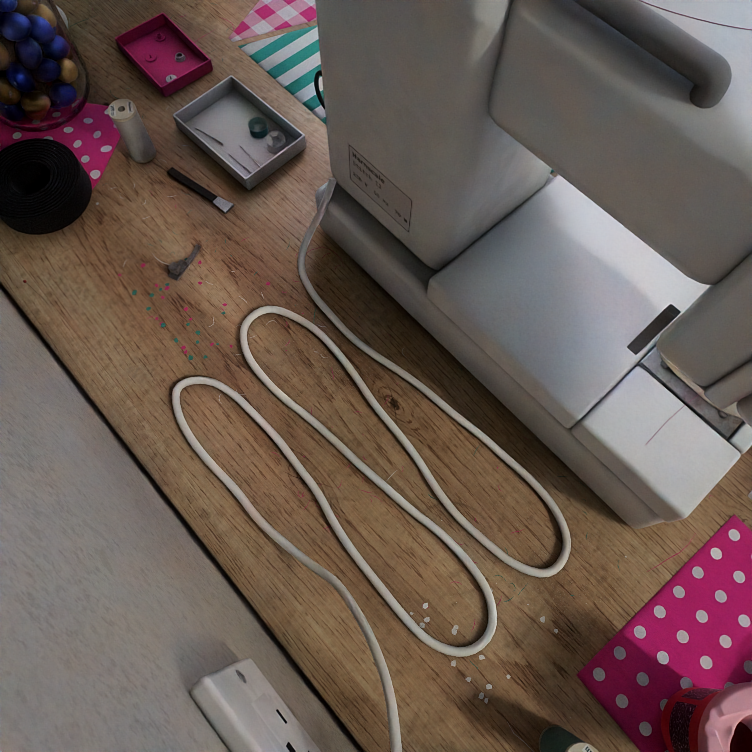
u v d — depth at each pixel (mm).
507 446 478
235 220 555
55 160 544
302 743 262
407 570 442
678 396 407
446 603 434
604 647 424
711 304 278
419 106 333
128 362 502
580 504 461
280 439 472
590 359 414
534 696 413
